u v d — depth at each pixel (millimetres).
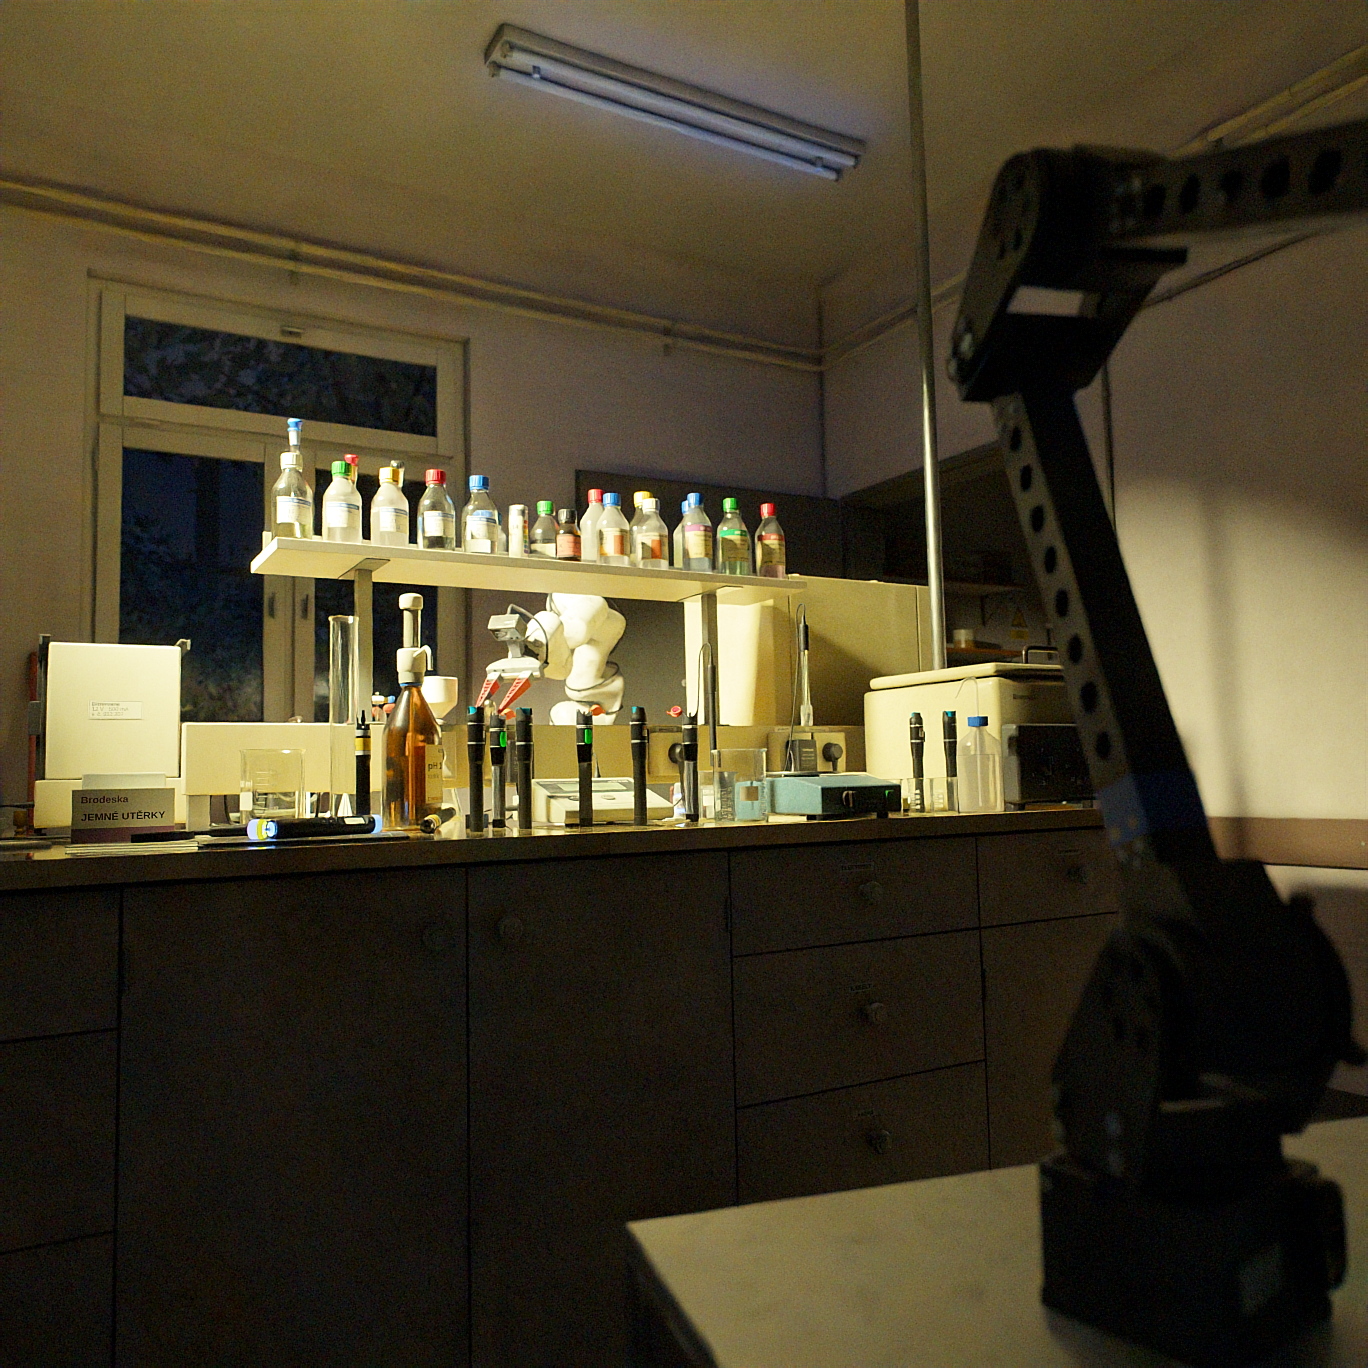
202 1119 1249
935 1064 1776
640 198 3951
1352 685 2837
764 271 4544
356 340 3840
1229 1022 464
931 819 1787
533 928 1461
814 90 3351
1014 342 631
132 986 1226
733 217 4100
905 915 1770
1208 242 510
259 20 2990
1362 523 2824
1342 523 2867
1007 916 1879
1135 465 3410
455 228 4001
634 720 1682
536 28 3047
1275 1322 489
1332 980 473
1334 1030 472
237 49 3105
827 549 4525
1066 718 2075
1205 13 3048
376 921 1362
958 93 3382
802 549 4468
